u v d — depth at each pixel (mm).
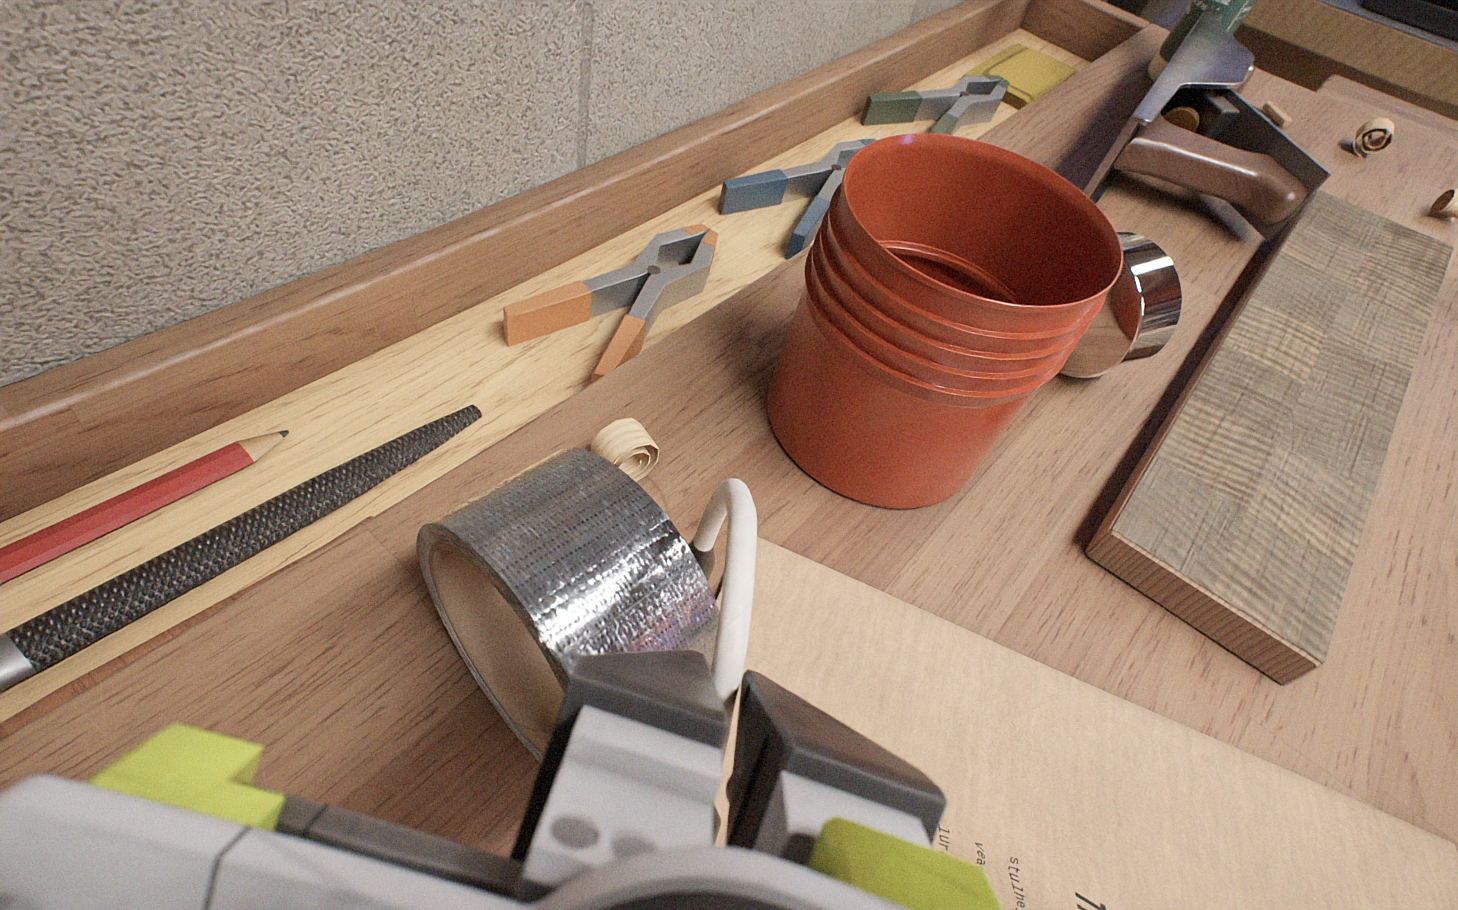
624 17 461
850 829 105
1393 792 326
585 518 222
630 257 524
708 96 566
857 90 680
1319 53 972
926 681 312
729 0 523
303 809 112
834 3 621
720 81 566
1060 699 318
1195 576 347
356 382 416
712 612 230
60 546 331
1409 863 305
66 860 88
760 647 308
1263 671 348
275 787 254
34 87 283
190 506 357
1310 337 479
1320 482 400
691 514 346
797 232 538
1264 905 284
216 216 352
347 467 374
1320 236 558
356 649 284
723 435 379
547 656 206
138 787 103
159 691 266
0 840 87
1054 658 334
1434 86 930
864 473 352
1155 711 328
